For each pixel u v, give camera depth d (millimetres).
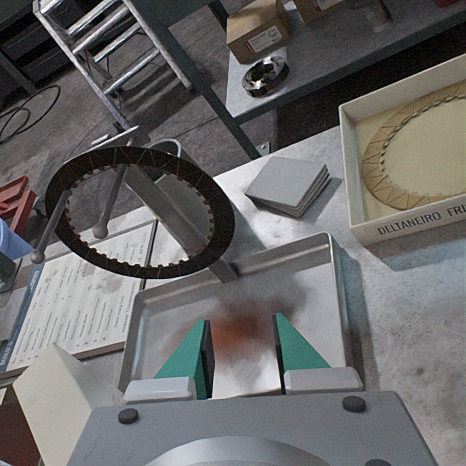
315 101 2426
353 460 142
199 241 683
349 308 611
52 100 4368
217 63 3168
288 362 206
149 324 770
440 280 573
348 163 712
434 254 595
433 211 597
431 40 2243
